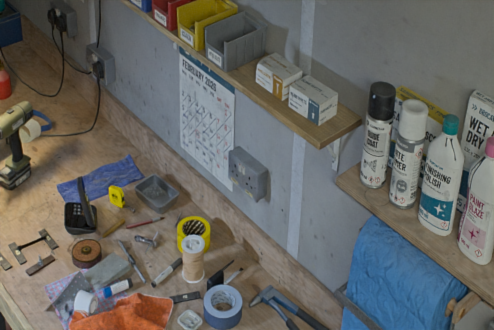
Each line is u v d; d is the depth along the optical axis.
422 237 1.692
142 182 2.757
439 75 1.756
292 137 2.236
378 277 1.823
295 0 2.068
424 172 1.684
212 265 2.506
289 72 2.029
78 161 2.893
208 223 2.575
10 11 3.573
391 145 1.855
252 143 2.400
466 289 1.806
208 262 2.515
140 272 2.446
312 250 2.307
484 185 1.559
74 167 2.864
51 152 2.928
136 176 2.836
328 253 2.251
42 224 2.617
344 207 2.139
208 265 2.505
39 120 3.086
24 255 2.500
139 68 2.830
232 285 2.442
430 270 1.746
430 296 1.724
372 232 1.847
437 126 1.730
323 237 2.249
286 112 1.985
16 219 2.630
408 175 1.721
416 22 1.767
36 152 2.923
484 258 1.620
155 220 2.649
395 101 1.807
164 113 2.776
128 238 2.584
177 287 2.424
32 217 2.642
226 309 2.363
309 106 1.947
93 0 2.966
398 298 1.787
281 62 2.067
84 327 2.234
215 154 2.576
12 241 2.547
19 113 2.695
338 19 1.960
